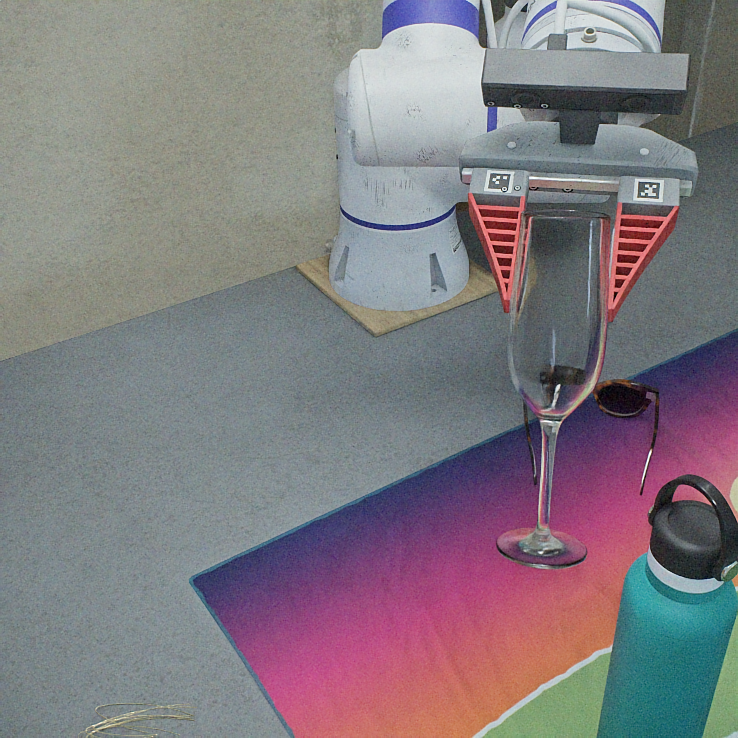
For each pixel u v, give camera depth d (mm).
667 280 1327
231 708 787
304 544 935
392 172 1175
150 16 1427
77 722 781
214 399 1134
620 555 910
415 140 802
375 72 793
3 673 823
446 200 1221
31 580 909
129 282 1644
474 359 1185
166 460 1046
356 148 814
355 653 827
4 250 1525
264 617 862
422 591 881
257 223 1685
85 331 1660
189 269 1678
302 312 1289
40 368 1199
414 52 798
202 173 1593
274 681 805
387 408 1110
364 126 798
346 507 975
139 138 1518
